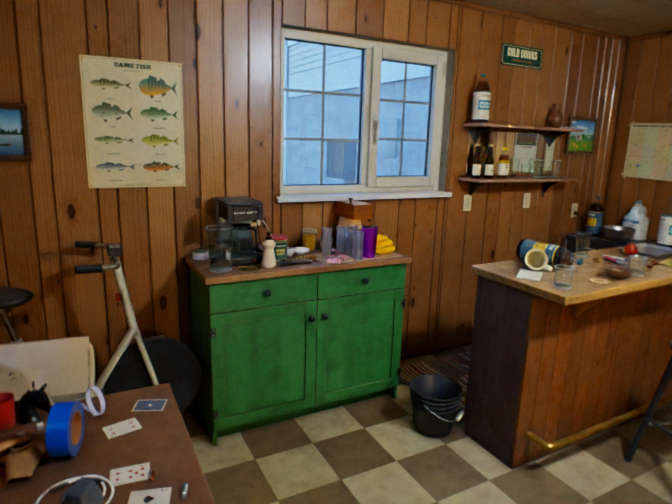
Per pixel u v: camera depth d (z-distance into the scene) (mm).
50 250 2269
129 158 2346
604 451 2451
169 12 2299
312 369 2572
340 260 2508
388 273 2677
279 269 2370
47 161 2190
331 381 2656
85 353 1695
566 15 3310
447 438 2532
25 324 2282
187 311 2642
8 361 1615
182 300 2616
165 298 2570
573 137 3800
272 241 2375
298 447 2421
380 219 3110
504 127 3204
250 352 2389
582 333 2337
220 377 2332
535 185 3720
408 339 3433
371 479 2206
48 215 2236
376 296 2671
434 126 3234
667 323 2709
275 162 2703
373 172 3084
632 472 2293
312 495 2094
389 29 2863
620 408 2656
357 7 2741
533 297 2113
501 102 3387
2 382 1597
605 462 2364
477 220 3510
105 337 2467
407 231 3232
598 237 3815
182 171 2476
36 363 1640
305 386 2573
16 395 1602
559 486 2189
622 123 3984
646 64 3775
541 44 3464
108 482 1104
